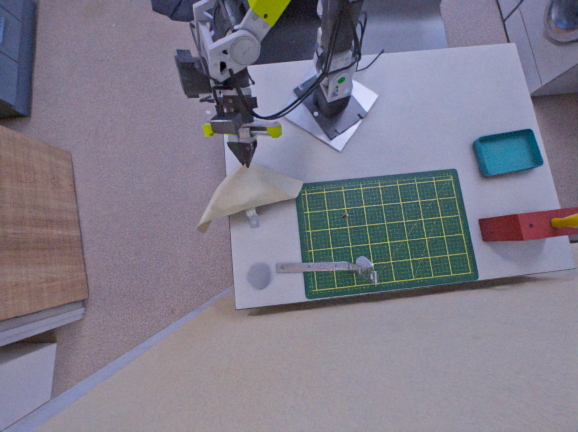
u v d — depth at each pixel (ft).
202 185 4.275
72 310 3.775
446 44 2.976
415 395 0.723
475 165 1.831
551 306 1.297
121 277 4.033
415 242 1.733
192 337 1.461
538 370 0.769
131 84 4.546
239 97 1.146
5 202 3.105
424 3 2.914
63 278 3.618
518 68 1.956
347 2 0.939
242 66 1.056
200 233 4.152
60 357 3.843
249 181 1.556
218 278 4.047
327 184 1.789
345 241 1.729
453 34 4.770
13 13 4.208
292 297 1.679
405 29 3.074
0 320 2.759
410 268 1.706
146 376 1.029
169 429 0.693
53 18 4.742
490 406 0.643
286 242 1.734
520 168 1.812
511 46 1.985
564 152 4.432
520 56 4.525
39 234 3.431
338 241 1.729
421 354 0.959
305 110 1.852
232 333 1.455
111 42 4.673
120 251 4.095
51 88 4.521
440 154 1.841
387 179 1.799
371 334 1.210
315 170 1.813
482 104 1.905
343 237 1.733
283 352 1.119
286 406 0.740
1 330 2.849
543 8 4.026
